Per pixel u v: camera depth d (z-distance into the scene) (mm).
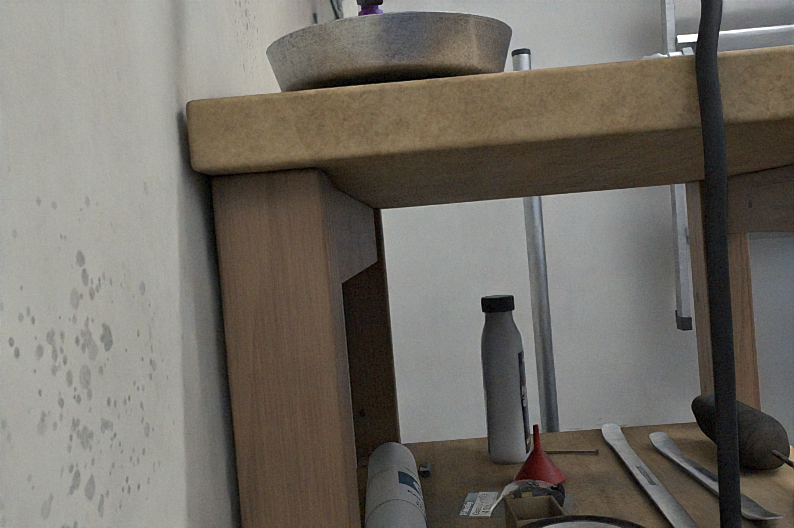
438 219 2227
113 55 324
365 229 888
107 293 298
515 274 2226
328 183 469
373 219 1066
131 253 325
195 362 402
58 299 258
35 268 244
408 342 2240
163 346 355
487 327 1015
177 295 381
